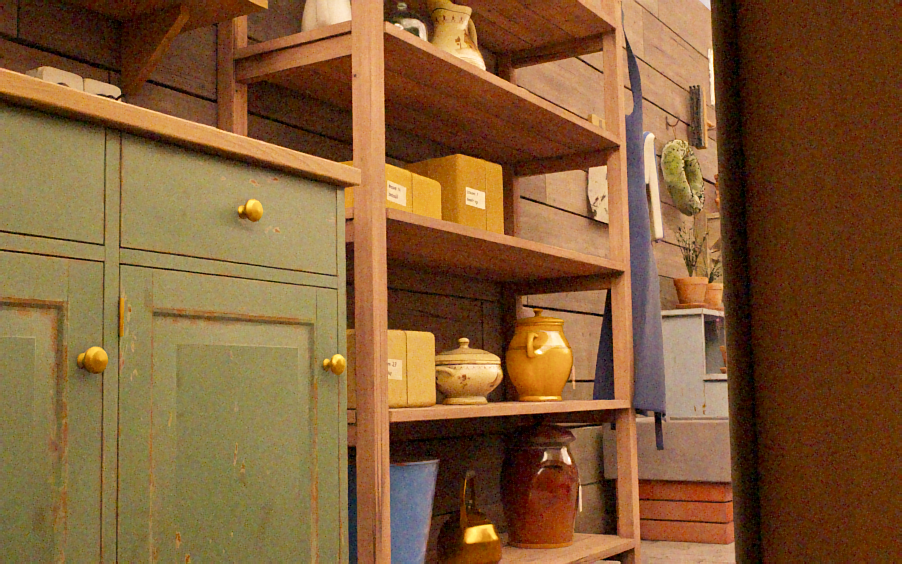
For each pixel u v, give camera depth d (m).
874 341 0.155
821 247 0.160
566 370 2.827
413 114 2.610
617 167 2.993
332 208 1.791
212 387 1.524
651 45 4.420
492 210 2.508
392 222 2.024
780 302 0.163
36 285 1.281
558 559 2.565
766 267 0.164
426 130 2.772
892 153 0.156
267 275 1.639
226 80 2.165
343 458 1.771
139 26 1.944
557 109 2.641
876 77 0.158
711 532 3.446
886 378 0.154
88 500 1.325
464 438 2.929
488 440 3.042
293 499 1.658
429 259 2.598
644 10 4.377
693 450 3.467
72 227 1.332
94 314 1.352
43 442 1.280
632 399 2.945
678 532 3.505
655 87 4.424
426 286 2.815
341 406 1.775
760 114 0.167
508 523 2.794
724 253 0.161
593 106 3.857
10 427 1.239
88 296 1.346
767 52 0.167
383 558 1.898
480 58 2.586
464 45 2.563
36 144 1.295
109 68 1.955
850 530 0.155
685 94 4.752
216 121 2.174
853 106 0.159
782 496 0.161
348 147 2.557
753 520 0.160
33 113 1.294
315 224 1.749
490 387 2.499
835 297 0.158
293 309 1.687
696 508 3.478
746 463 0.159
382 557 1.896
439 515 2.794
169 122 1.452
